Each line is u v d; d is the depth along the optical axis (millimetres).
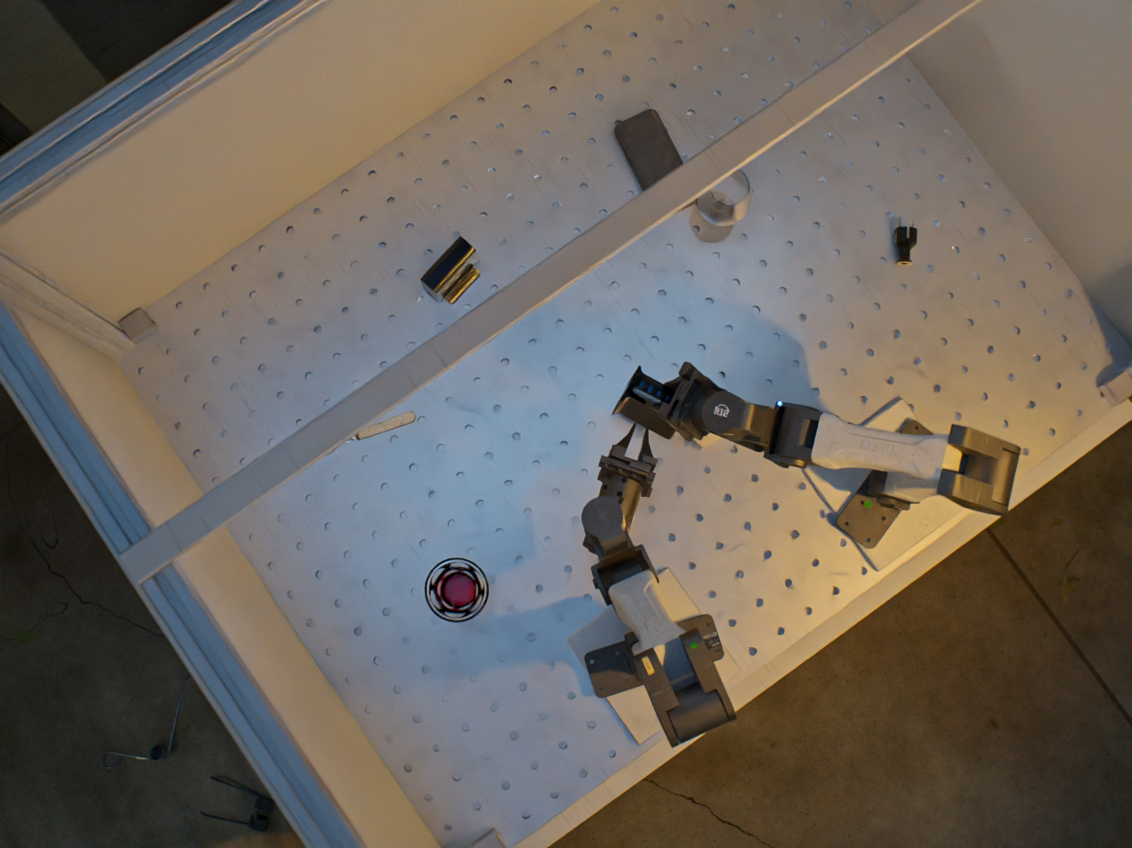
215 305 2570
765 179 2594
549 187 2596
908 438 2119
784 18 2637
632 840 3105
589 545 2302
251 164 2286
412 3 2128
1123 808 3103
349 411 1703
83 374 2201
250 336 2562
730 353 2549
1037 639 3158
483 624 2485
